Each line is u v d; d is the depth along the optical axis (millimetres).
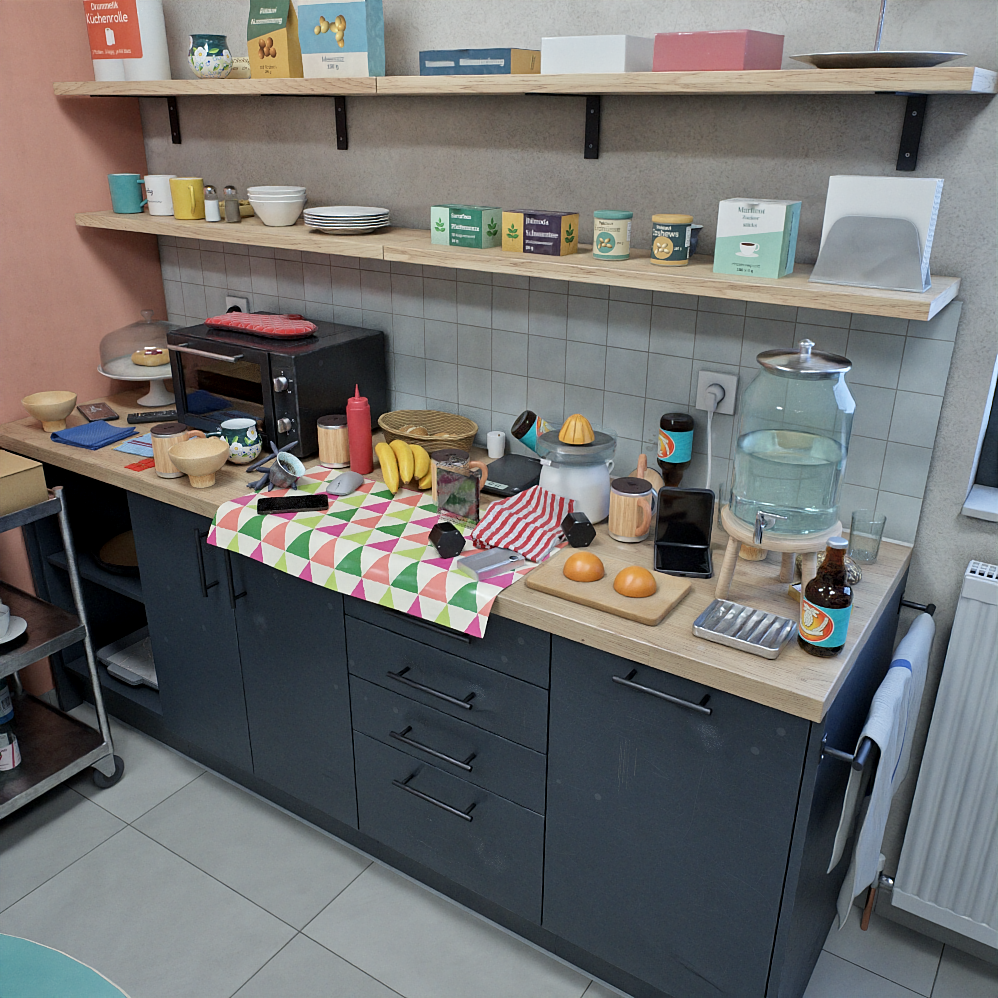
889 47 1551
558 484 1836
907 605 1801
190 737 2421
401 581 1693
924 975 1962
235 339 2227
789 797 1452
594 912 1784
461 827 1924
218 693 2276
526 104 1947
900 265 1466
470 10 1948
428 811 1968
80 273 2561
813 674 1382
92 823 2365
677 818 1592
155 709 2533
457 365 2259
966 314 1617
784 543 1448
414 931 2060
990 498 1732
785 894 1517
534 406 2173
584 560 1616
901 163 1589
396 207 2219
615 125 1855
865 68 1388
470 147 2054
